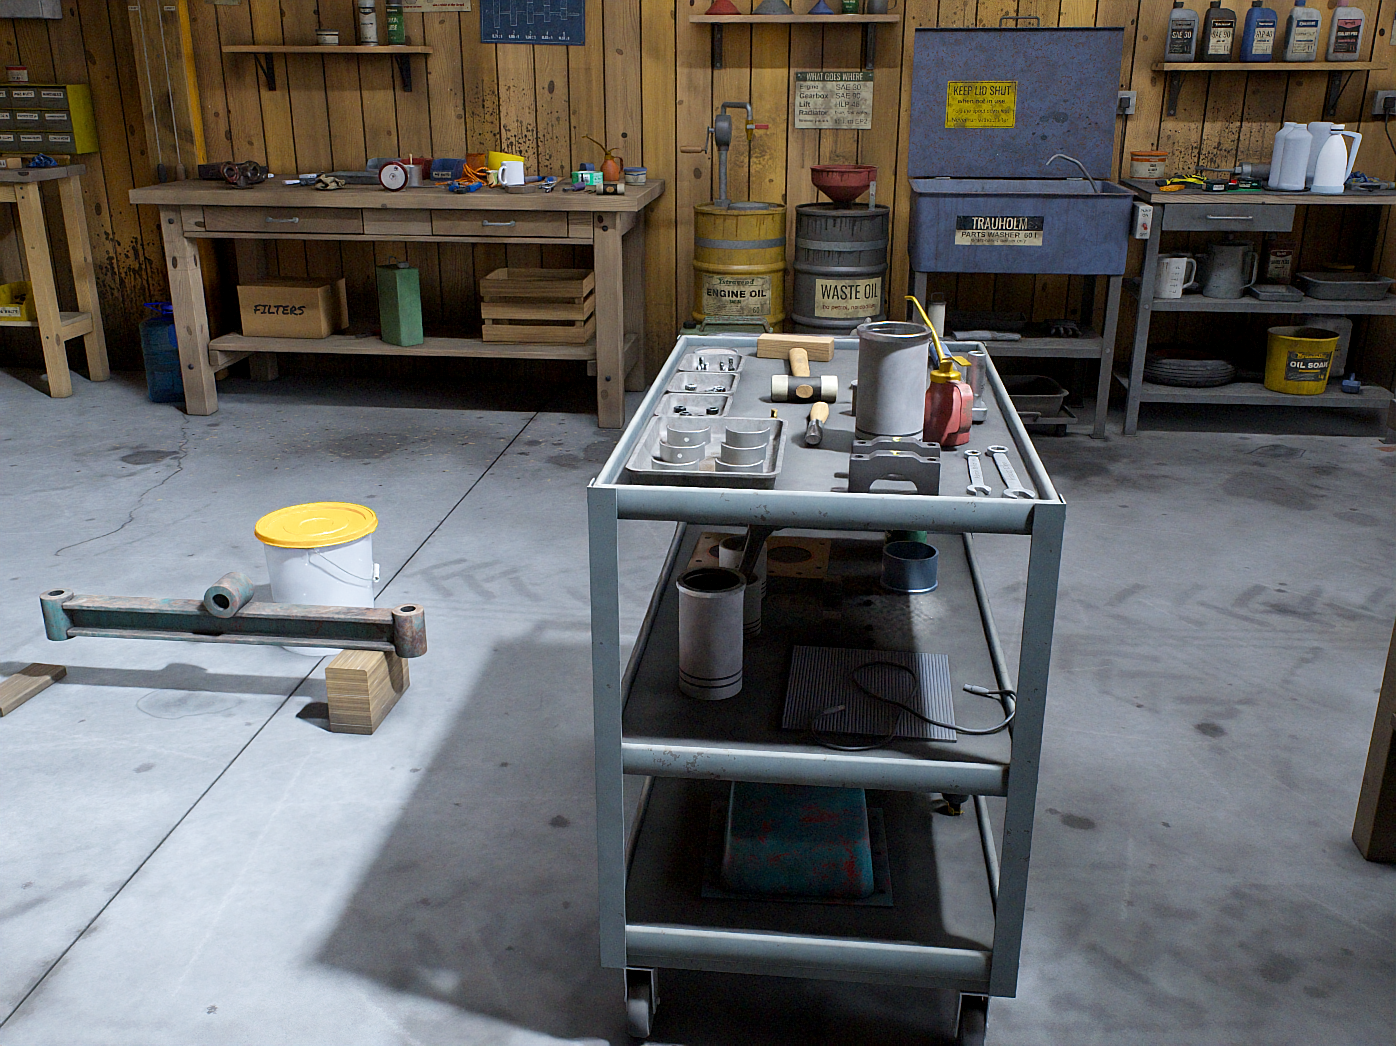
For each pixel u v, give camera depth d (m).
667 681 1.854
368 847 2.277
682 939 1.734
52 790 2.456
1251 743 2.629
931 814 2.035
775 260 4.880
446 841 2.294
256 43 5.215
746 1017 1.874
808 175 5.150
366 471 4.354
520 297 5.209
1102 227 4.483
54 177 5.116
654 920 1.783
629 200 4.521
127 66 5.303
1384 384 5.181
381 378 5.624
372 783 2.478
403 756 2.573
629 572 3.498
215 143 5.369
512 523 3.867
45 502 4.045
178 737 2.646
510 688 2.852
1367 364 5.162
